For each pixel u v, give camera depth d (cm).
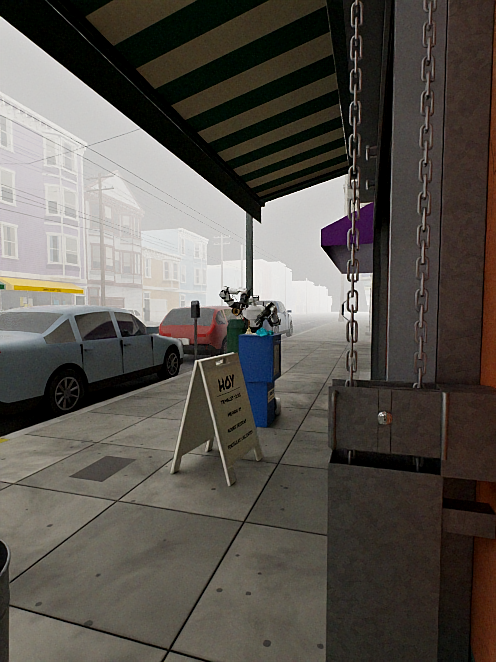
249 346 414.4
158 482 285.9
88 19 170.3
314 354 1096.6
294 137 320.9
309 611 163.4
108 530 223.8
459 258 70.9
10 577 184.7
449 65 69.2
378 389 62.8
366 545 65.9
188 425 300.1
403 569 64.4
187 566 192.2
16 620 159.1
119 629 154.4
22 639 149.9
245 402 327.5
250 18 190.6
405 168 72.5
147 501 257.6
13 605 167.6
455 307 71.6
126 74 202.4
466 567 74.1
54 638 150.3
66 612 163.2
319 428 414.5
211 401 282.3
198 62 211.4
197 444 324.1
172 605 166.9
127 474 300.0
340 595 67.8
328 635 69.0
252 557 199.1
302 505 251.7
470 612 74.5
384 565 65.3
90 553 202.7
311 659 140.9
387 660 66.2
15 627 155.6
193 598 170.9
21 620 159.1
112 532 221.8
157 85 221.6
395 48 71.6
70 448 356.7
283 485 280.4
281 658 141.4
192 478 292.5
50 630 154.0
